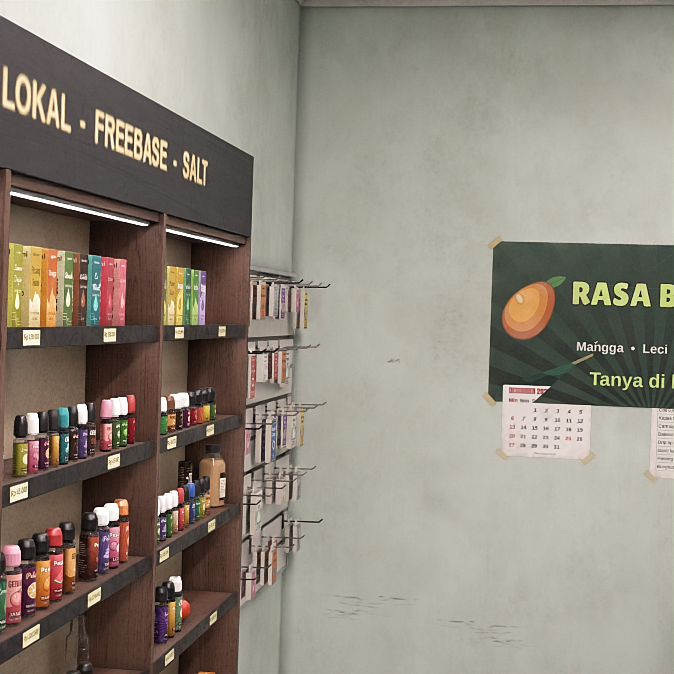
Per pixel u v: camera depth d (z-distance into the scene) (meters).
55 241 2.333
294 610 4.584
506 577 4.467
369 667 4.545
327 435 4.559
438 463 4.499
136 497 2.495
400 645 4.527
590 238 4.409
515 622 4.463
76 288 2.133
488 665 4.480
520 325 4.447
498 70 4.451
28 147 1.827
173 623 2.752
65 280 2.070
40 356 2.282
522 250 4.444
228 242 3.075
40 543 2.029
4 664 2.174
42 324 1.999
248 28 3.797
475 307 4.473
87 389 2.508
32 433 1.970
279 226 4.329
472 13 4.463
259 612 4.227
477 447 4.477
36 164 1.857
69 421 2.138
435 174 4.489
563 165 4.420
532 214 4.439
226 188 2.949
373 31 4.517
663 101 4.366
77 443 2.145
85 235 2.483
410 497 4.515
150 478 2.490
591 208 4.407
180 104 3.133
